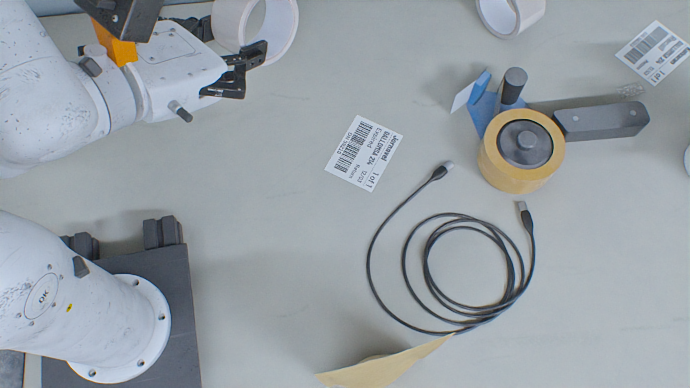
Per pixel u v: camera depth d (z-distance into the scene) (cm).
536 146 74.0
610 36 86.9
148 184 78.5
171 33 59.1
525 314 71.3
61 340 48.3
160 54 56.3
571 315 71.2
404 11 89.1
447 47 86.5
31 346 46.0
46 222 76.6
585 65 85.0
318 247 74.8
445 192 77.6
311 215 76.5
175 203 77.4
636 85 83.6
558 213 76.3
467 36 87.2
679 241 74.6
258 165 79.4
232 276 73.5
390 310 71.6
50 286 41.5
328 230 75.7
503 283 72.8
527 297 72.1
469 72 84.8
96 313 51.0
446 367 69.0
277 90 84.0
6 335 39.7
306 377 68.7
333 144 80.5
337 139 80.8
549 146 74.0
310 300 72.2
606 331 70.4
